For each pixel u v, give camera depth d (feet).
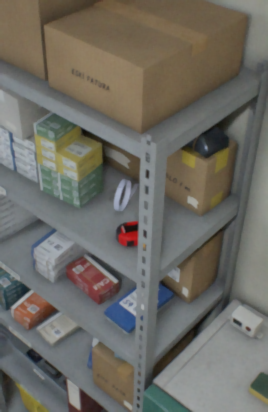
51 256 5.726
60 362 6.553
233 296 6.071
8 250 6.263
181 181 4.967
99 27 3.936
